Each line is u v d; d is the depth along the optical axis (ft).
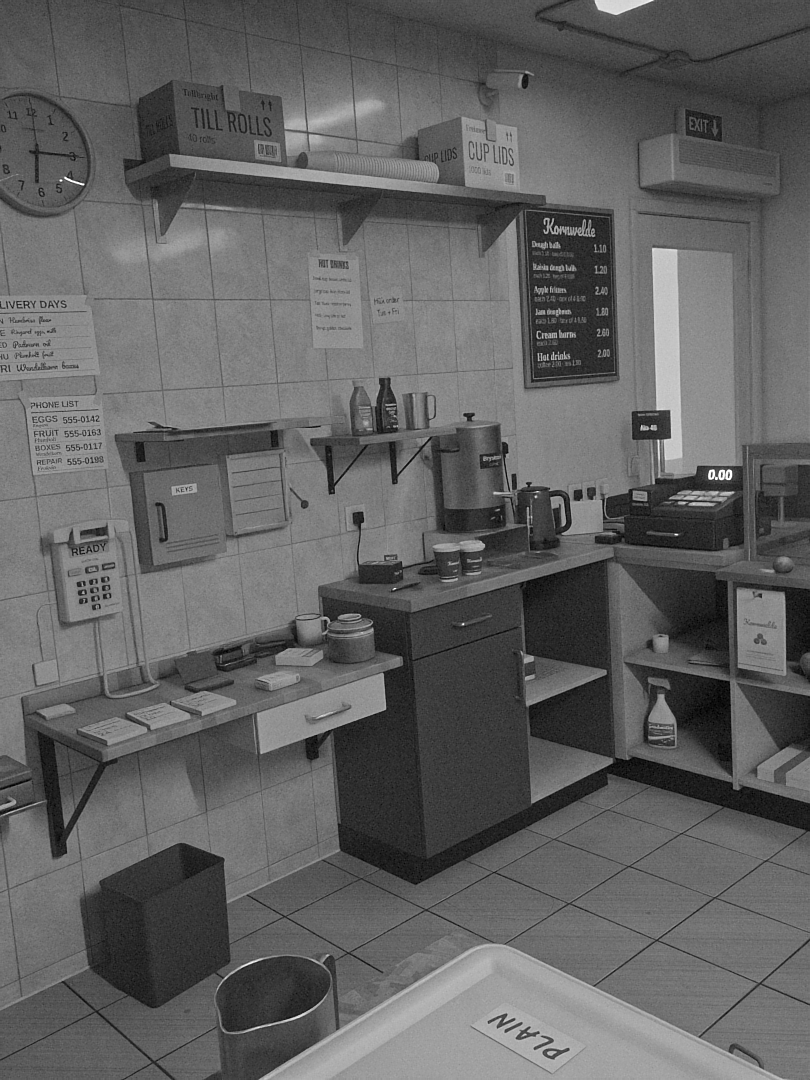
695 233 15.402
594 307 13.752
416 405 10.947
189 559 9.850
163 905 8.678
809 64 14.275
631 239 14.279
